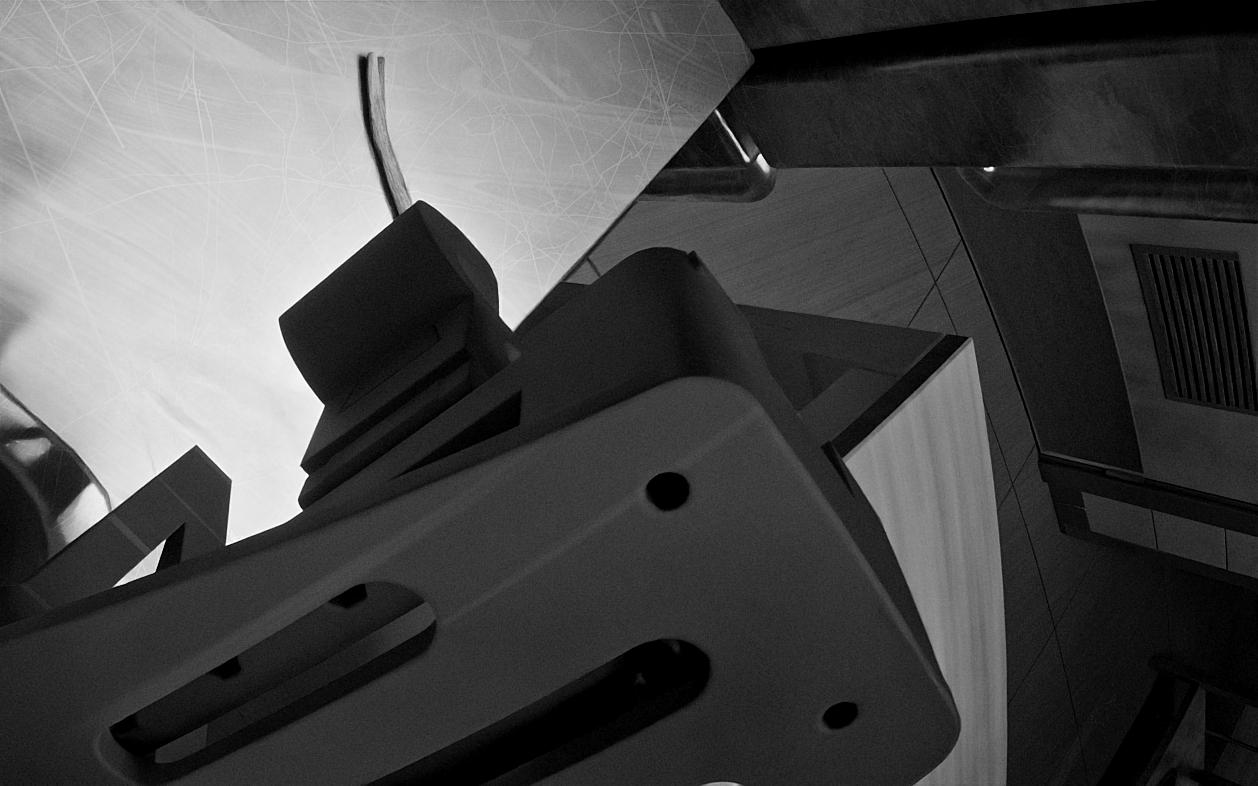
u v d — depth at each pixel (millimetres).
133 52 282
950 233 1568
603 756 66
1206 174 252
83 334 285
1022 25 262
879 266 1510
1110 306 1314
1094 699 2007
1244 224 948
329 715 70
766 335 469
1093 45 230
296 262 301
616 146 329
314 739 71
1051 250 1376
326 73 299
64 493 222
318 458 94
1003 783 424
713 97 340
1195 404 1219
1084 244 1294
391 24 303
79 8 277
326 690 72
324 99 299
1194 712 1923
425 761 89
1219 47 183
